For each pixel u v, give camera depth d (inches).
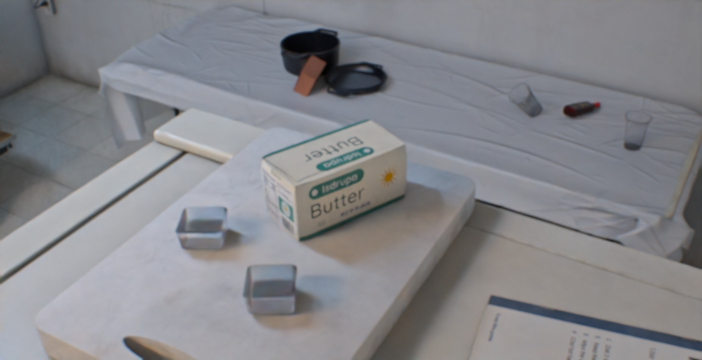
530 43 124.61
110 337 22.85
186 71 129.13
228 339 22.74
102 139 168.67
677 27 110.92
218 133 34.26
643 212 92.43
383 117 114.50
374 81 124.53
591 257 27.52
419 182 29.69
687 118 112.93
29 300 26.00
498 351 23.59
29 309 25.62
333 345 22.48
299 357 22.10
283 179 25.71
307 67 119.88
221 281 24.96
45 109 181.29
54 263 27.68
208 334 22.93
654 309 25.16
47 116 178.30
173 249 26.41
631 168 101.69
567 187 97.30
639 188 97.66
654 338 23.88
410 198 28.79
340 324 23.22
